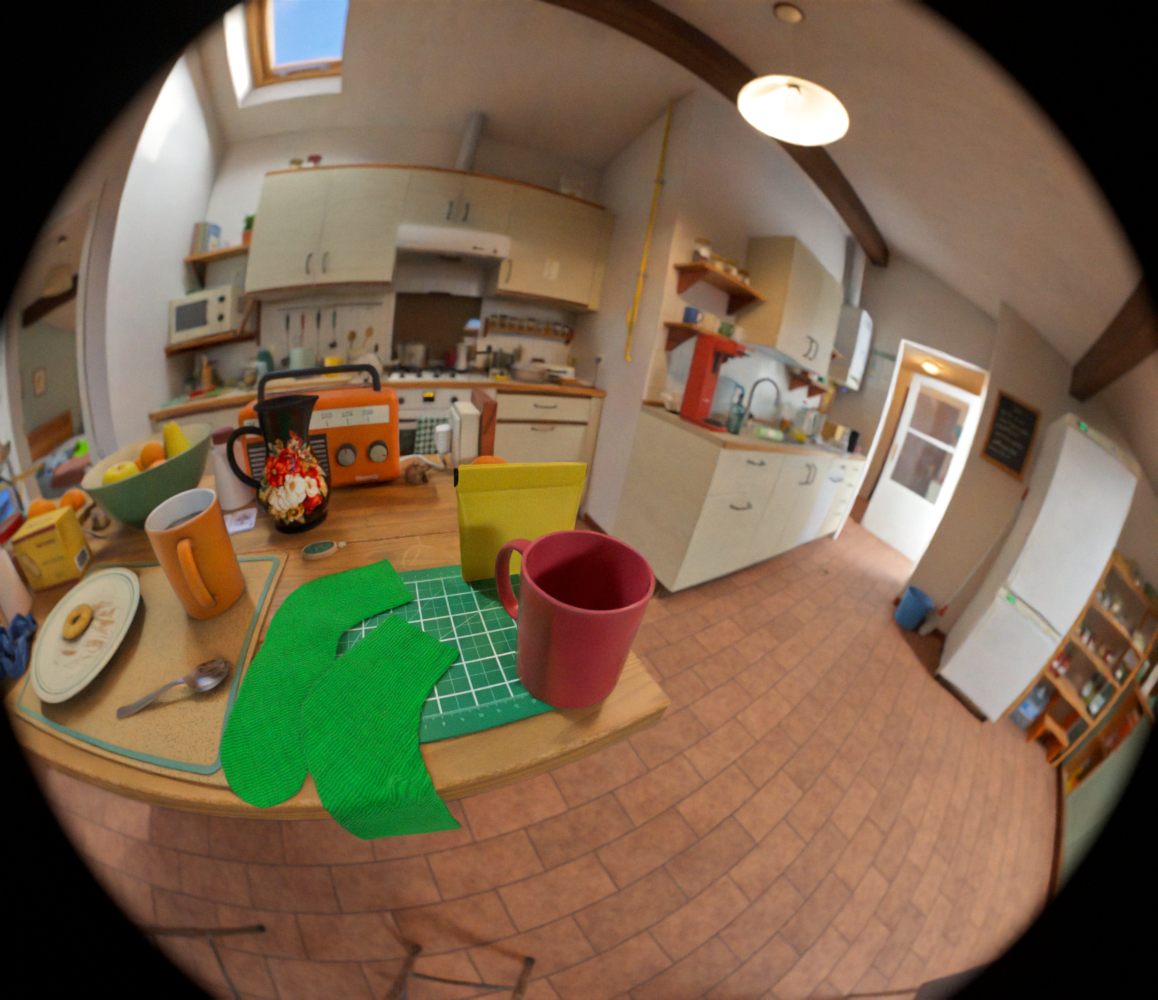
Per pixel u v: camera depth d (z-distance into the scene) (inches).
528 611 7.25
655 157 49.25
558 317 85.88
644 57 25.72
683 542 61.40
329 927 9.15
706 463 54.89
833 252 72.57
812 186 55.18
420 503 16.67
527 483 11.24
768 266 56.84
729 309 65.21
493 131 47.81
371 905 13.79
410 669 8.09
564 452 82.29
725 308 65.74
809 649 58.81
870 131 21.19
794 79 11.41
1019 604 29.40
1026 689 26.24
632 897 20.45
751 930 14.69
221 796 2.86
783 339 60.95
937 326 62.05
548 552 9.02
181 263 24.13
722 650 57.57
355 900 13.52
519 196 54.28
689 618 64.65
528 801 30.35
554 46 23.32
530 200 55.78
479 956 12.15
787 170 50.89
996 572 40.82
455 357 71.17
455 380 62.72
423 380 59.34
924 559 67.99
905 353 118.37
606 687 8.17
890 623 67.99
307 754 4.86
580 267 69.62
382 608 9.77
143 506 7.07
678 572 63.21
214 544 6.67
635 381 68.86
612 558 9.32
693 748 39.21
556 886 21.24
